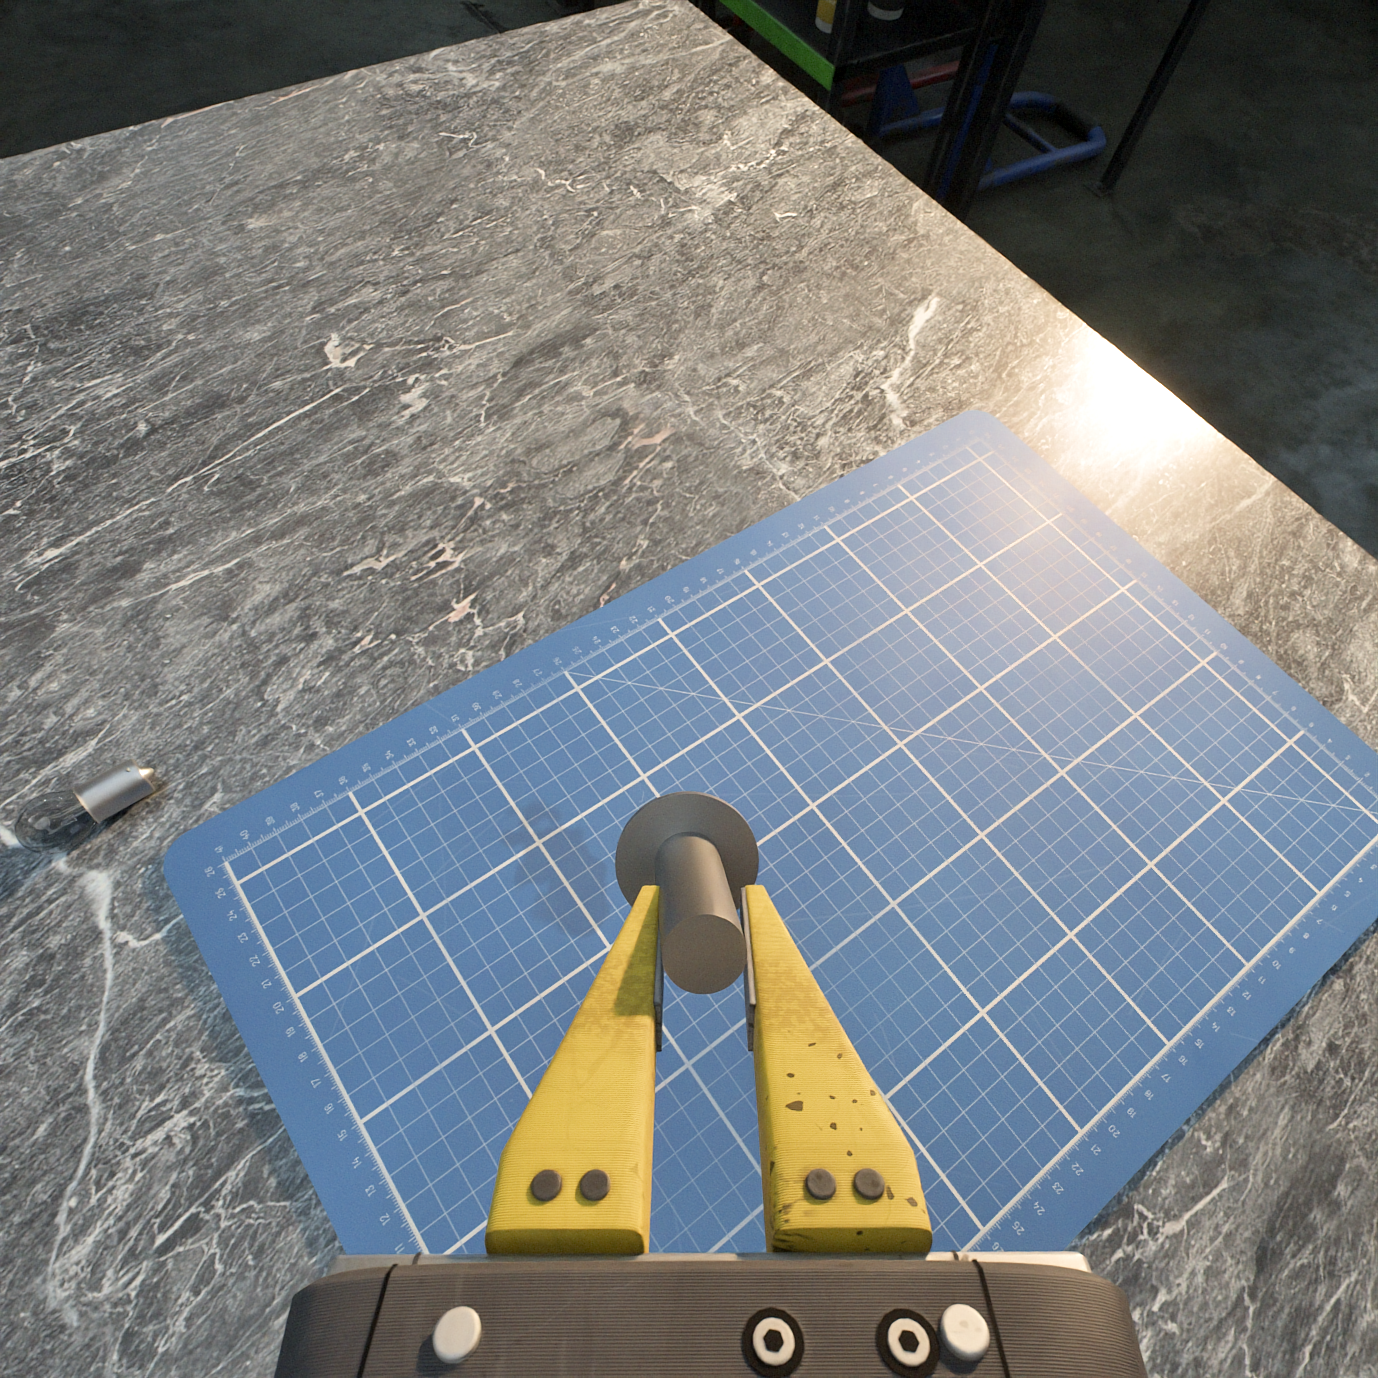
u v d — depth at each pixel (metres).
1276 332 1.684
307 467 0.428
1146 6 2.278
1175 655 0.414
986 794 0.372
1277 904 0.360
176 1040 0.305
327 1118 0.295
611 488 0.437
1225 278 1.751
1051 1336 0.107
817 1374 0.103
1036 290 0.539
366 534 0.412
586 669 0.385
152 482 0.416
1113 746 0.388
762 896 0.188
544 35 0.631
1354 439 1.559
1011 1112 0.314
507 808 0.352
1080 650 0.411
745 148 0.585
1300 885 0.364
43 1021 0.305
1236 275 1.759
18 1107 0.292
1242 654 0.418
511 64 0.610
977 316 0.523
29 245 0.486
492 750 0.363
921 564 0.427
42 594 0.383
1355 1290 0.299
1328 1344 0.291
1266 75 2.157
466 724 0.368
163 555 0.398
